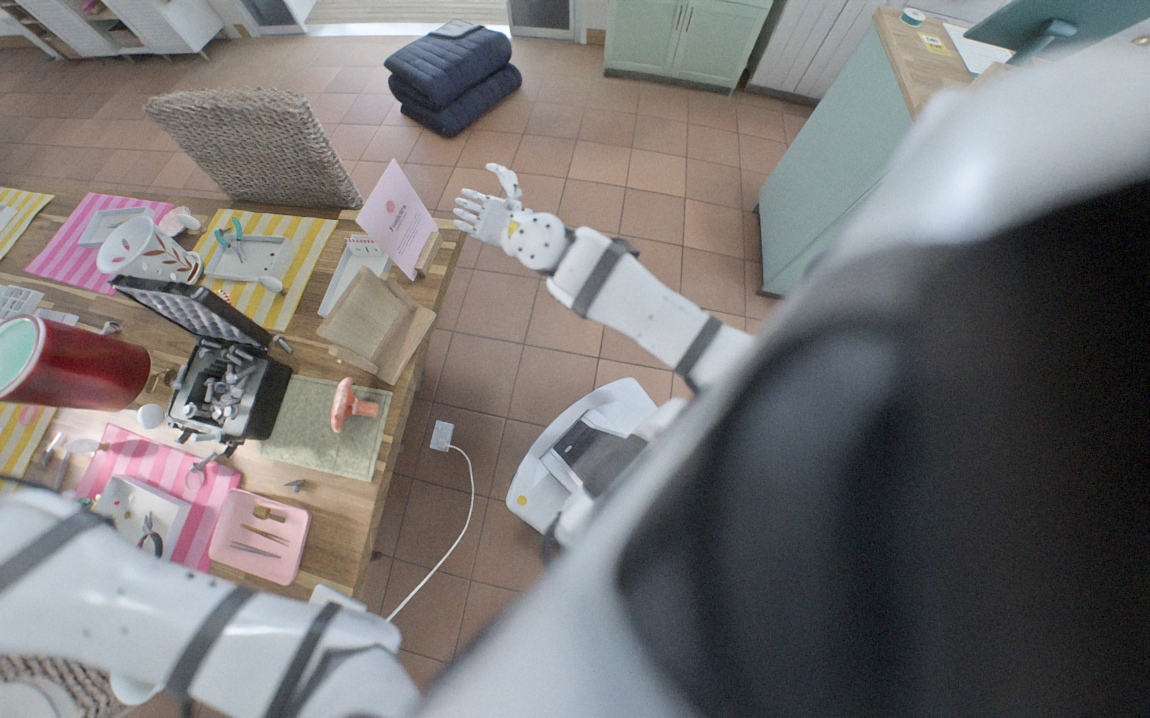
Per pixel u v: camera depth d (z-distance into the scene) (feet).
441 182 5.778
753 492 0.185
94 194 2.775
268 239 2.468
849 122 3.109
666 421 1.169
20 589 0.578
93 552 0.695
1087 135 0.192
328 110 6.594
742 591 0.168
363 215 1.720
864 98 2.901
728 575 0.176
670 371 4.662
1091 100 0.221
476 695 0.183
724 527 0.188
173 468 1.936
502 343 4.806
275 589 1.725
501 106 6.427
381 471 1.953
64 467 1.918
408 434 4.418
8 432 2.007
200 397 1.955
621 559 0.330
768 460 0.189
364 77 6.942
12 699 0.671
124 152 6.491
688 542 0.192
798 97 6.416
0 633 0.540
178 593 0.737
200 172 6.142
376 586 3.808
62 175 6.341
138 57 7.868
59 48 7.702
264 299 2.334
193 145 2.245
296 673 0.738
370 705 0.550
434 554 3.942
